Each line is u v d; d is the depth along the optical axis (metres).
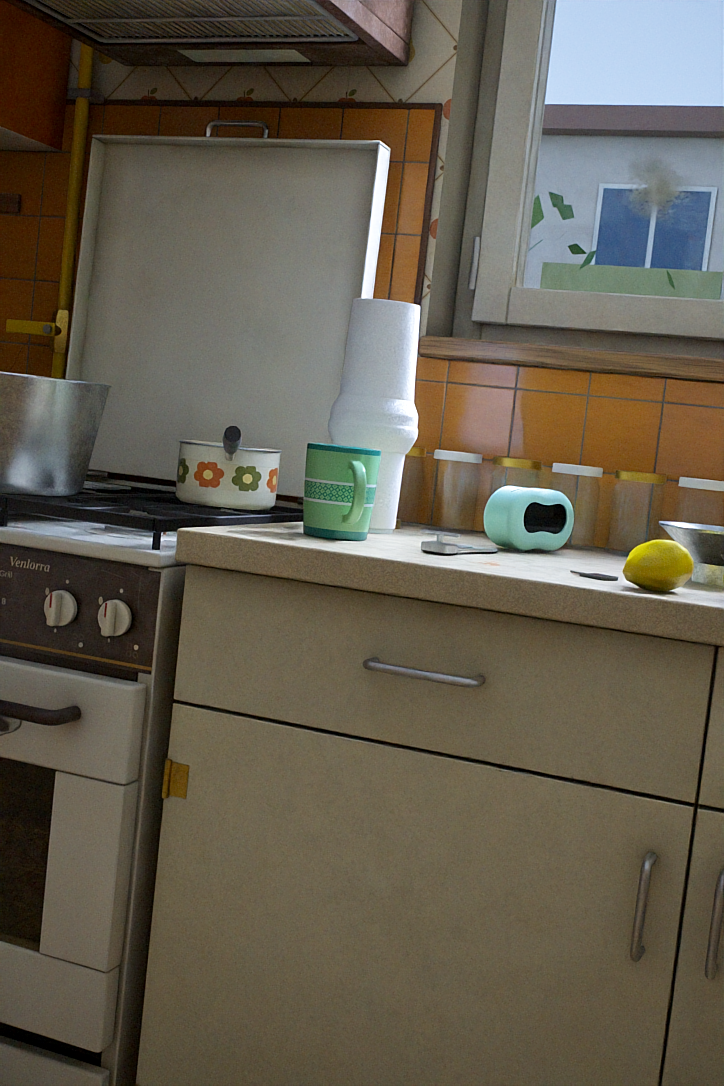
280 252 2.060
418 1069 1.452
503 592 1.372
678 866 1.340
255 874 1.518
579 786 1.375
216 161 2.101
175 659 1.593
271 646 1.500
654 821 1.348
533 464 1.885
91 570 1.579
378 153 1.962
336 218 2.026
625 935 1.362
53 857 1.570
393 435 1.728
